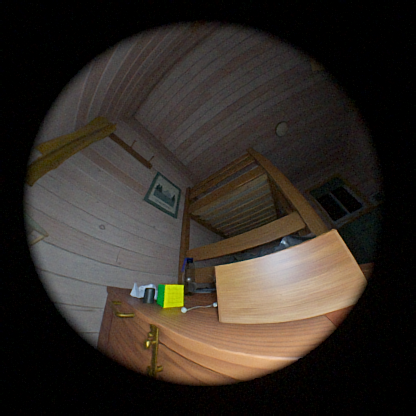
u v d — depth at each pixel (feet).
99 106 1.630
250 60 2.317
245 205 3.892
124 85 1.750
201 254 2.487
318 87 2.486
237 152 5.684
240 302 0.407
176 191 4.288
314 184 6.355
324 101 2.876
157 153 4.325
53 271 0.678
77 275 0.927
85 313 0.741
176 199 4.057
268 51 1.939
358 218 2.774
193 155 5.764
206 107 3.888
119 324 0.544
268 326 0.262
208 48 2.066
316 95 2.788
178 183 4.741
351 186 4.180
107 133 1.965
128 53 0.993
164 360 0.237
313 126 4.013
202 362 0.173
